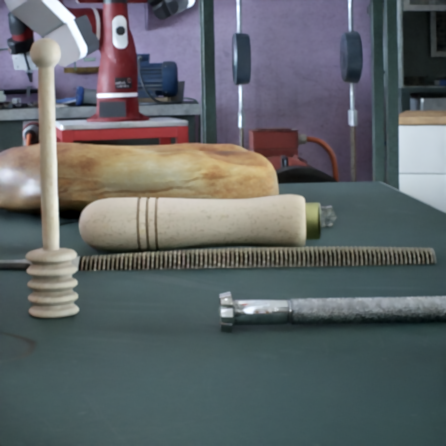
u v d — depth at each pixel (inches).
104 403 13.46
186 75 195.34
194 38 194.66
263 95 196.52
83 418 12.86
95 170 30.16
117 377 14.64
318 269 22.54
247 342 16.46
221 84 195.88
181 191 30.27
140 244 24.91
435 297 17.42
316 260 22.88
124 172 30.11
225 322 17.05
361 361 15.20
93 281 21.71
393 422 12.45
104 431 12.36
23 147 31.78
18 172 31.03
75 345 16.46
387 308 17.25
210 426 12.49
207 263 22.92
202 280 21.60
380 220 29.89
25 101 194.26
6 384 14.35
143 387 14.14
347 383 14.12
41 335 17.15
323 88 196.97
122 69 152.67
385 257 22.91
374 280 21.19
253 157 32.48
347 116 197.80
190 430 12.36
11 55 193.16
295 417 12.75
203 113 107.66
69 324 17.90
